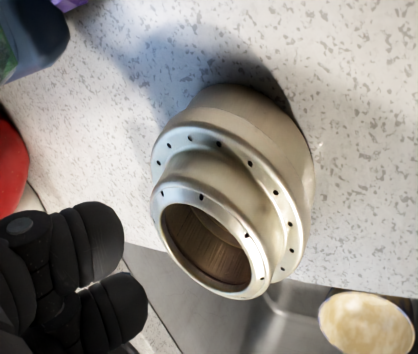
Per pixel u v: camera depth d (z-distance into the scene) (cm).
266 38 12.2
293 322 62.8
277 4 11.2
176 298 46.6
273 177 11.9
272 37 12.0
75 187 27.6
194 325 49.8
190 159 12.8
